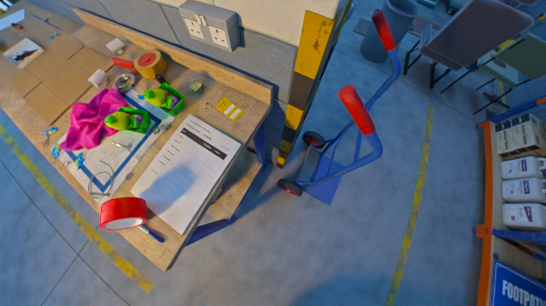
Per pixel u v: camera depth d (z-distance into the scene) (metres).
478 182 1.357
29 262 1.015
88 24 0.724
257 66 0.460
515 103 1.656
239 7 0.316
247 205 1.269
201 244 1.150
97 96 0.524
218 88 0.568
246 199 1.286
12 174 1.264
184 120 0.514
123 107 0.478
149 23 0.518
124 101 0.528
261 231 1.202
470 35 1.145
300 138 1.483
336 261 1.127
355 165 0.497
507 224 1.037
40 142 0.478
